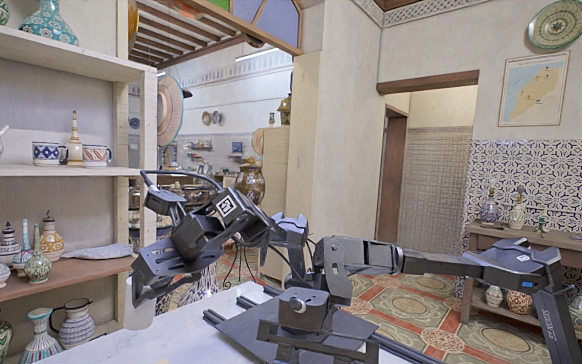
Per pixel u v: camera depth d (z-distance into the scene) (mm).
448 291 3133
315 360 773
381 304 2758
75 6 1224
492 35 2731
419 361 825
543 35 2477
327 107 2732
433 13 3022
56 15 1053
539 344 2252
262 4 2308
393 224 4554
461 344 2197
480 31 2790
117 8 1331
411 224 4446
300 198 2748
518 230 2375
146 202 437
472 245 2422
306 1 2608
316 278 395
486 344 2214
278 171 2983
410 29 3202
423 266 414
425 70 3121
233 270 3388
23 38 871
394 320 2488
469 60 2858
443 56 3004
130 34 1456
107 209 1398
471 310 2737
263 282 3105
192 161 8323
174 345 857
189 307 1075
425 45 3110
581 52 2357
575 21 2343
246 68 6668
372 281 3290
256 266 3553
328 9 2582
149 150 1188
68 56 1017
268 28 2409
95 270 1112
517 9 2606
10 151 1119
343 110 2957
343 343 852
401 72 3284
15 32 856
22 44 921
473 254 473
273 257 3082
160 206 426
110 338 873
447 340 2238
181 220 423
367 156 3487
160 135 1225
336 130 2895
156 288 396
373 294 2961
